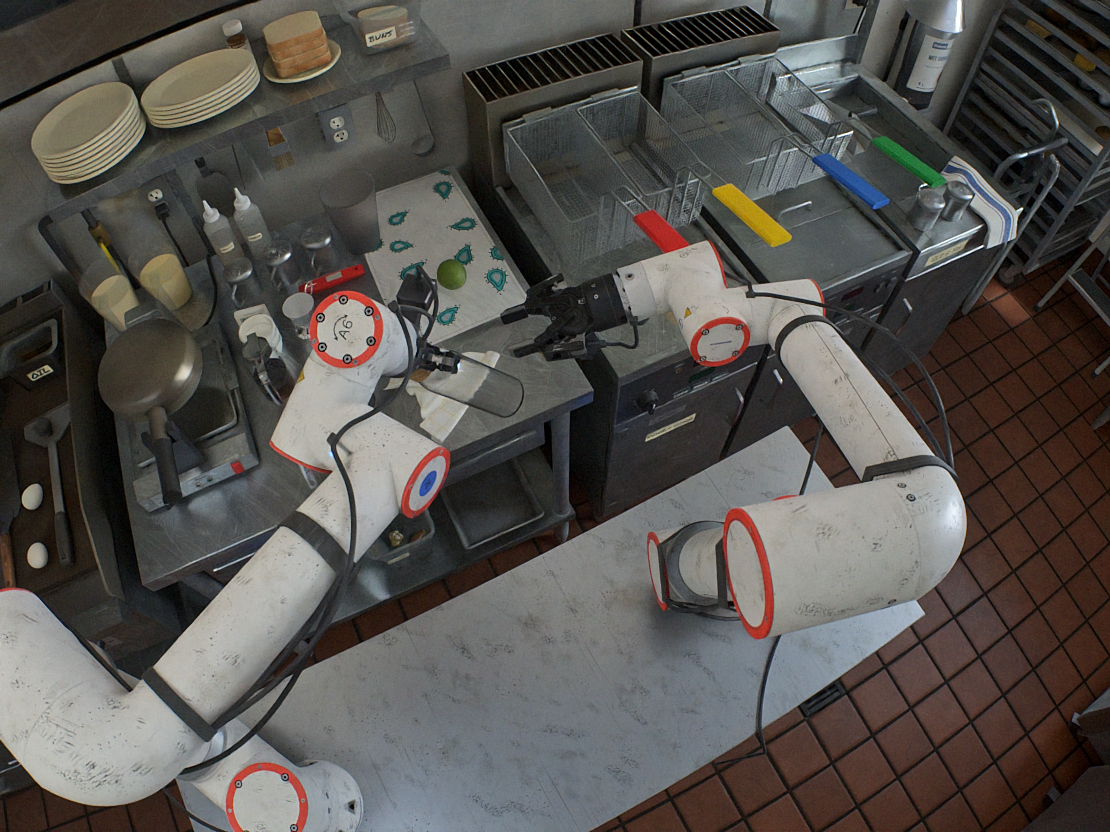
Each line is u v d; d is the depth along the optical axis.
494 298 1.496
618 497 1.934
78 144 1.077
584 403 1.406
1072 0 1.943
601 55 1.544
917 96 2.171
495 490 1.987
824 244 1.580
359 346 0.693
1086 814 1.341
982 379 2.469
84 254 1.463
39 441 1.308
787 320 0.842
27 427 1.328
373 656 1.091
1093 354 2.533
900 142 1.888
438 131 1.714
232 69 1.202
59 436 1.314
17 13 0.258
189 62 1.210
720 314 0.852
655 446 1.757
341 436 0.687
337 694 1.058
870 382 0.727
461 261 1.552
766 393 1.828
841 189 1.676
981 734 1.820
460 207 1.641
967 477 2.262
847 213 1.639
